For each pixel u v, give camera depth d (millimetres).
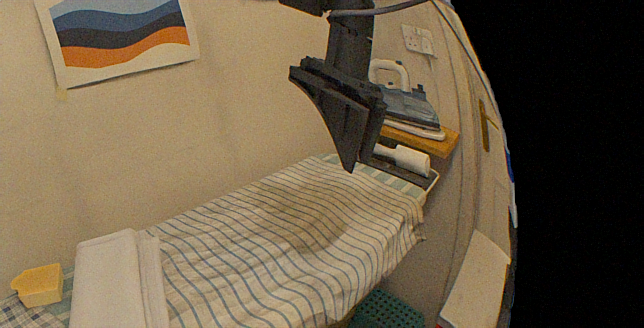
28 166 705
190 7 678
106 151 737
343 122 323
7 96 652
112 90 699
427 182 822
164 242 688
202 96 753
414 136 661
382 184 609
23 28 616
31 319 603
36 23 619
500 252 257
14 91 652
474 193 582
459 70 451
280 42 761
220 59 736
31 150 697
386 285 1157
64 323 575
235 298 506
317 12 307
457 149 623
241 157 831
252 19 722
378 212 542
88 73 669
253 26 729
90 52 656
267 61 768
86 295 529
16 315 623
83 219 771
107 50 663
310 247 539
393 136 722
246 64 756
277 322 437
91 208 768
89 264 567
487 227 564
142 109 728
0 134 671
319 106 344
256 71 769
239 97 779
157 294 496
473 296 271
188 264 610
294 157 882
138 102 721
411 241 506
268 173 871
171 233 707
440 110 647
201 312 505
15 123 672
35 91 662
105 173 751
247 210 697
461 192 647
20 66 639
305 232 577
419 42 599
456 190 680
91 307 513
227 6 697
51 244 769
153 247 575
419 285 962
